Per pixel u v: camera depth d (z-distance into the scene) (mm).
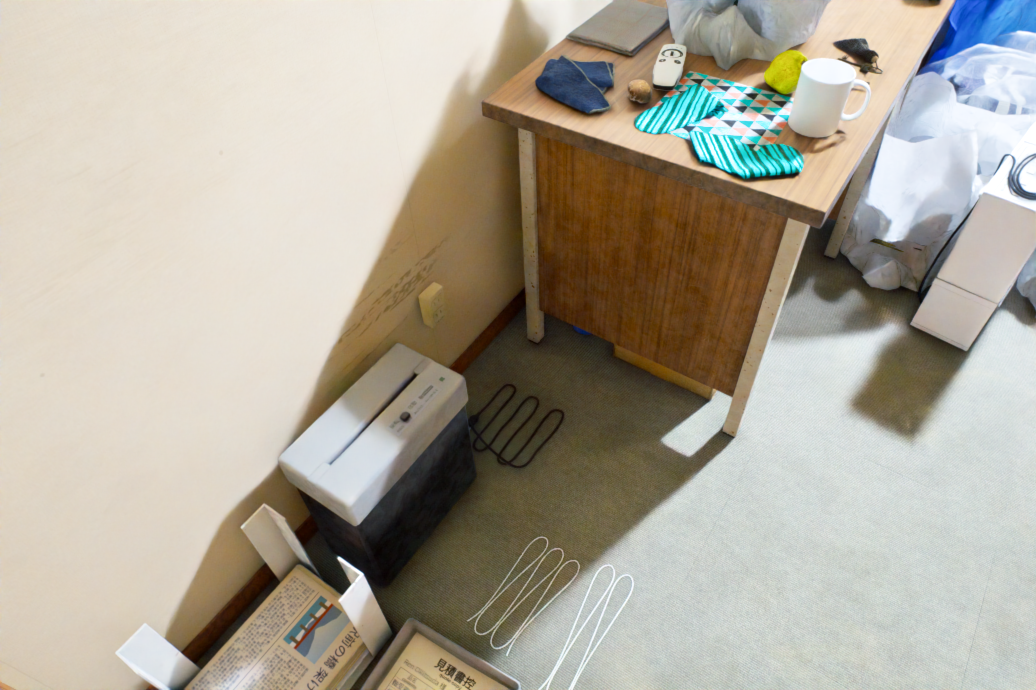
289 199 1062
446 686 1275
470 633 1344
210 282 999
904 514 1472
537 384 1742
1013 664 1267
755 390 1704
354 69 1065
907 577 1383
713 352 1482
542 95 1272
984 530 1441
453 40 1231
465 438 1432
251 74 918
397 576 1426
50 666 1034
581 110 1221
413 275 1422
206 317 1019
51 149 748
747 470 1558
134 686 1210
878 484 1522
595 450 1608
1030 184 1513
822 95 1093
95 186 805
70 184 780
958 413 1636
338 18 1000
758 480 1540
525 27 1400
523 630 1344
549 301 1694
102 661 1121
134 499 1042
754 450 1591
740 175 1076
